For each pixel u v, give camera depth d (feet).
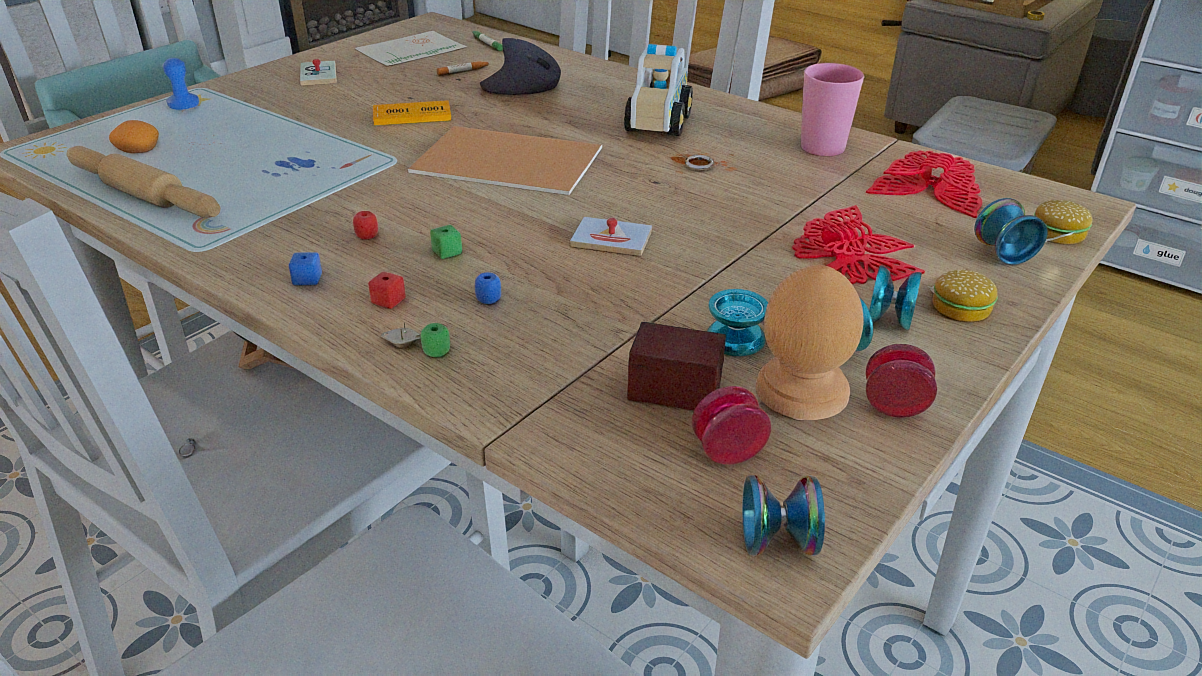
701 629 5.090
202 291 3.234
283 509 3.714
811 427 2.648
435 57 5.081
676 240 3.499
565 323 3.055
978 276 3.100
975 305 3.030
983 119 8.735
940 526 5.713
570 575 5.382
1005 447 4.282
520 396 2.750
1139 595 5.308
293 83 4.751
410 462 3.969
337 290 3.203
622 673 3.124
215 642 3.213
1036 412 6.598
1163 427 6.481
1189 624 5.154
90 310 2.630
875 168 4.009
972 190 3.826
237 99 4.553
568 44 5.701
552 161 4.003
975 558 4.761
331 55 5.090
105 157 3.716
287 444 4.020
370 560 3.507
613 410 2.701
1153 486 6.017
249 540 3.583
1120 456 6.240
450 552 3.540
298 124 4.319
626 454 2.552
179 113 4.407
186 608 5.181
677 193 3.808
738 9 5.009
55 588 5.289
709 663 4.918
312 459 3.946
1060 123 10.735
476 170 3.926
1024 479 6.049
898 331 3.033
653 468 2.508
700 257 3.400
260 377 4.392
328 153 4.070
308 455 3.965
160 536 3.597
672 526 2.341
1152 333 7.387
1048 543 5.612
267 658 3.163
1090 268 3.401
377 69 4.925
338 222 3.589
